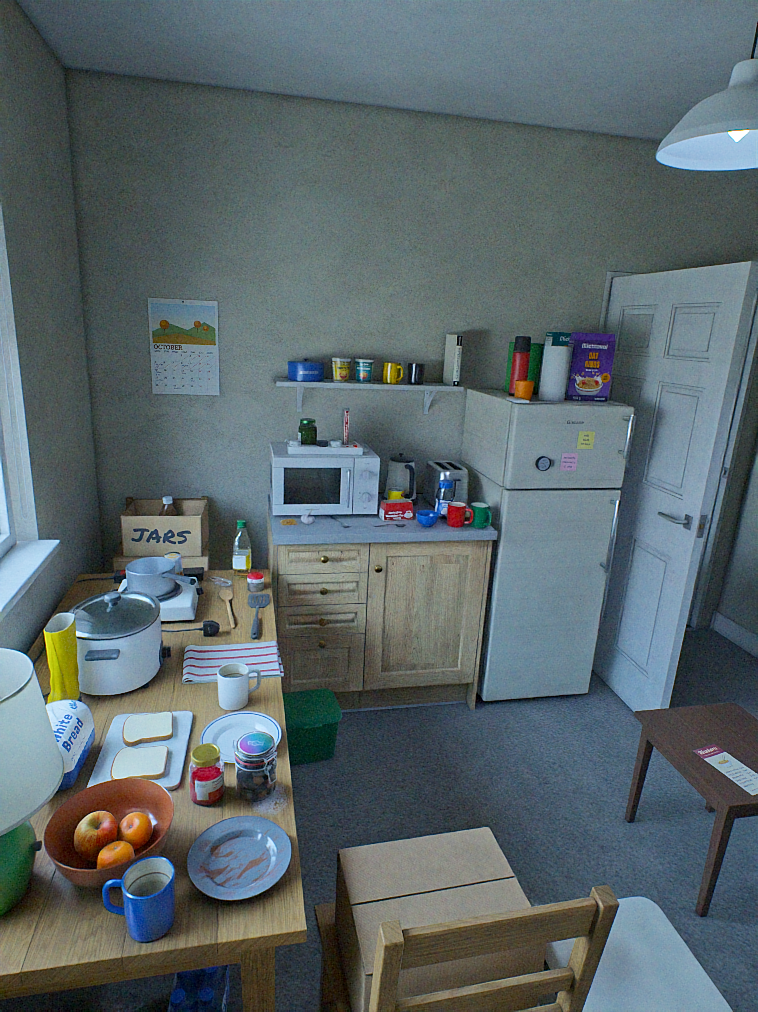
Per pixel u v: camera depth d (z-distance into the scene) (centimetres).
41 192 215.0
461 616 277.7
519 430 256.8
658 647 278.1
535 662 291.9
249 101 259.6
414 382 290.9
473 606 276.5
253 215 272.2
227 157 263.9
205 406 291.1
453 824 224.4
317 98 264.2
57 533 229.1
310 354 293.8
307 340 291.7
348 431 277.4
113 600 167.3
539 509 269.2
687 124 130.0
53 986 102.3
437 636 277.4
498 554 273.1
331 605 262.7
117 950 98.4
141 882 104.5
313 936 180.9
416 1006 95.3
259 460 303.4
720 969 177.1
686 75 223.4
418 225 286.9
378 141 273.6
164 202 264.0
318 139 268.7
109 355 276.8
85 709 140.4
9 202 185.4
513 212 293.6
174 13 196.3
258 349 288.5
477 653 284.1
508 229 295.4
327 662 270.2
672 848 218.6
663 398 274.8
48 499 219.1
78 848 111.4
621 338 307.0
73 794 129.8
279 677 176.2
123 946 99.1
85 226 260.8
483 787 243.4
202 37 212.1
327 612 263.2
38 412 209.5
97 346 274.8
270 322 286.2
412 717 285.0
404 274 291.9
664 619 273.9
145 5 192.1
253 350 288.2
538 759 261.0
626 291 300.6
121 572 234.2
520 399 256.7
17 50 193.3
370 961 108.4
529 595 280.7
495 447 275.1
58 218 234.4
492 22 192.1
